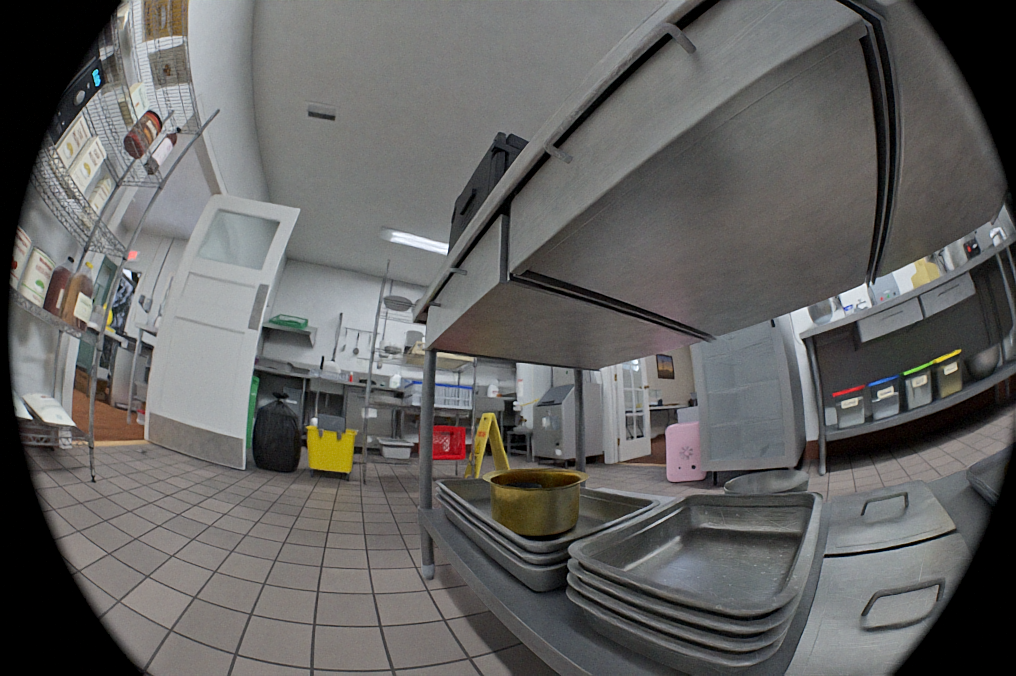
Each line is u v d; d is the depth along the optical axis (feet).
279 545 1.912
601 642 0.629
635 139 0.670
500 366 17.367
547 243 1.030
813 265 1.006
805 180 0.561
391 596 1.697
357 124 6.176
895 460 1.627
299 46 3.385
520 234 1.204
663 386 25.760
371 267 13.950
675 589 0.496
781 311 1.634
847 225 0.663
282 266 11.753
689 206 0.810
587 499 2.051
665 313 1.733
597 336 2.210
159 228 6.932
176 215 6.805
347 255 12.687
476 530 1.514
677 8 0.429
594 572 0.779
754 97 0.376
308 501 3.614
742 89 0.372
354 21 3.317
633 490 5.730
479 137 7.183
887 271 0.843
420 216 10.466
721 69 0.405
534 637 0.723
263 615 0.802
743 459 4.111
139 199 4.591
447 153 7.680
